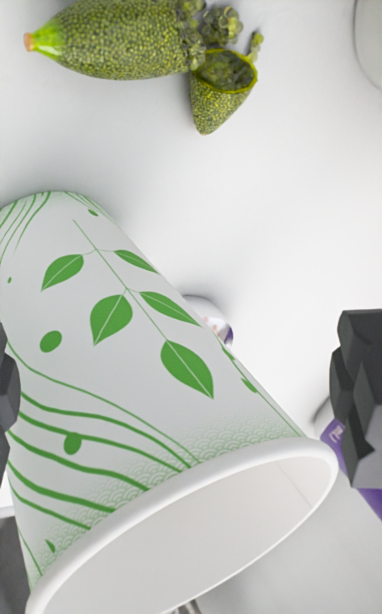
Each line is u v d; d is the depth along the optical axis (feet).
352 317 0.244
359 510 1.586
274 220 0.810
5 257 0.557
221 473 0.363
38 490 0.416
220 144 0.671
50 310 0.490
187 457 0.376
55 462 0.412
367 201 0.874
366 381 0.223
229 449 0.382
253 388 0.451
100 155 0.610
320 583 1.666
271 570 1.801
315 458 0.479
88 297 0.490
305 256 0.904
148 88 0.580
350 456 0.250
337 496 1.640
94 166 0.617
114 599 0.532
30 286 0.517
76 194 0.627
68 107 0.557
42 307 0.496
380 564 1.532
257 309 0.951
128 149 0.621
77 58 0.462
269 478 0.551
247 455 0.372
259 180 0.741
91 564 0.543
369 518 1.562
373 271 1.029
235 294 0.894
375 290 1.081
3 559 2.258
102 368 0.436
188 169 0.677
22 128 0.551
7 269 0.546
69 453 0.407
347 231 0.906
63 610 0.485
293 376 1.187
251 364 1.074
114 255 0.541
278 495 0.544
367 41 0.659
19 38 0.493
